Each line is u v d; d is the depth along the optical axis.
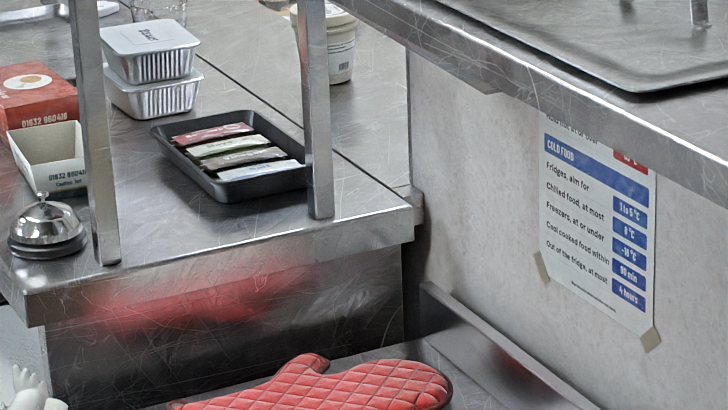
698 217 1.635
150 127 2.408
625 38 1.291
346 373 1.990
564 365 1.920
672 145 1.109
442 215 2.118
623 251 1.762
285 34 2.784
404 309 2.271
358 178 2.202
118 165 2.277
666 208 1.680
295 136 2.352
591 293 1.836
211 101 2.499
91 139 1.927
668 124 1.125
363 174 2.214
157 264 1.991
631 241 1.746
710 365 1.665
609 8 1.364
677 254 1.679
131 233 2.068
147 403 2.056
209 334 2.062
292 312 2.102
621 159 1.733
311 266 2.093
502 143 1.948
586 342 1.867
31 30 2.862
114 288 1.977
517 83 1.271
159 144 2.287
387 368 1.997
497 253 2.010
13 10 2.908
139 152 2.319
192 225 2.083
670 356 1.725
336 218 2.085
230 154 2.222
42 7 2.924
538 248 1.921
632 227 1.739
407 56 2.116
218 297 2.052
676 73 1.212
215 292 2.048
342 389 1.955
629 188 1.730
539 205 1.898
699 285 1.656
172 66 2.416
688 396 1.710
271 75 2.594
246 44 2.743
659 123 1.128
